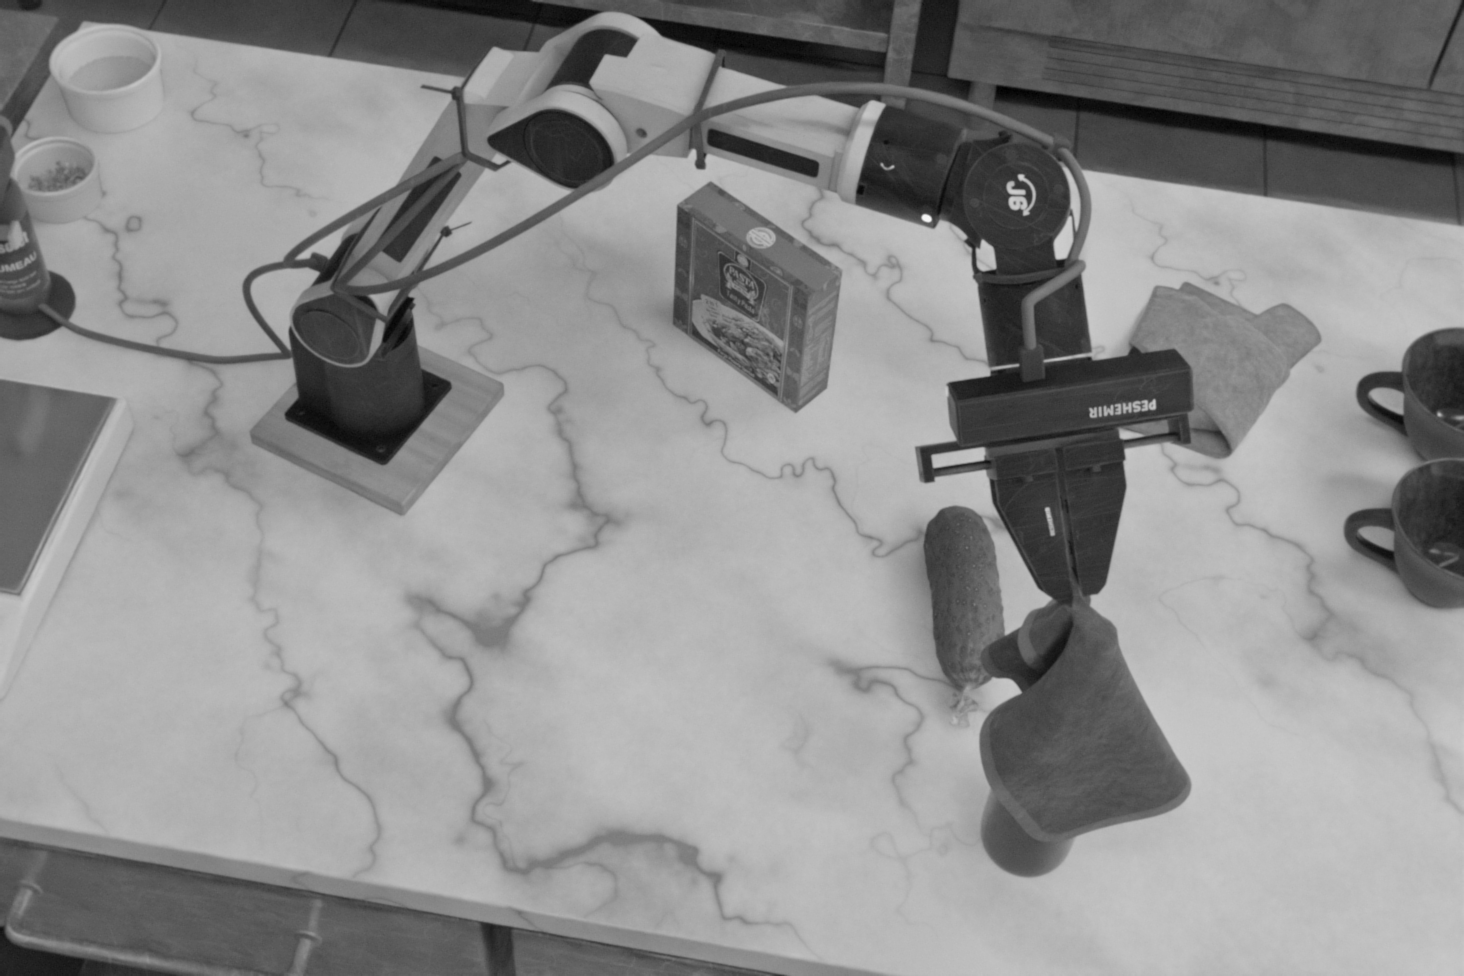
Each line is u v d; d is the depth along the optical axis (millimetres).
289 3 3135
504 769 1241
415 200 1186
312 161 1591
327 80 1656
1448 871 1230
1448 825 1251
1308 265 1575
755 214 1394
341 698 1268
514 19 3139
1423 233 1607
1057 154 1030
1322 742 1286
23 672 1268
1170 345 1465
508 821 1217
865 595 1343
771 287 1372
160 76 1602
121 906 1322
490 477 1391
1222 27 2706
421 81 1662
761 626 1321
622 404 1442
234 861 1194
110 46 1624
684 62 1078
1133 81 2864
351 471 1369
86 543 1336
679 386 1456
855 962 1169
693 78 1071
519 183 1587
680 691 1285
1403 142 2870
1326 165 3017
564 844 1209
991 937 1185
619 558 1352
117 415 1364
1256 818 1247
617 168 1052
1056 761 1083
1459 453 1397
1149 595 1355
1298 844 1237
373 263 1246
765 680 1294
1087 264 1562
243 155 1591
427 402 1408
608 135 1064
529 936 1251
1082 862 1220
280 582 1324
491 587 1330
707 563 1353
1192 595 1357
